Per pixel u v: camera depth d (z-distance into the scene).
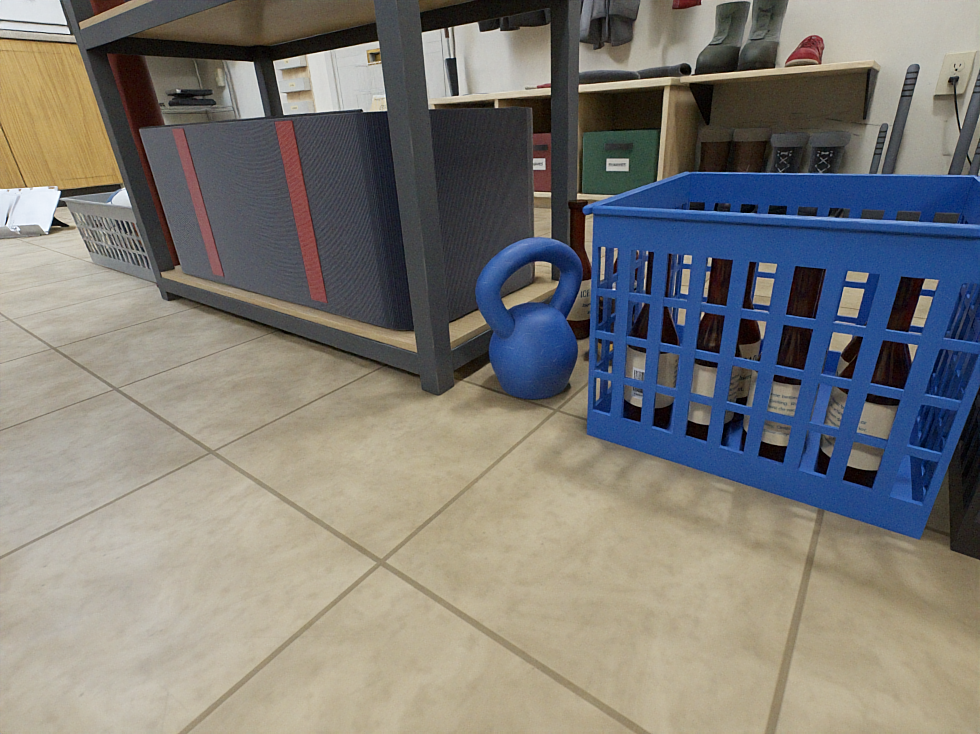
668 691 0.339
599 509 0.498
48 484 0.576
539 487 0.532
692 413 0.555
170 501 0.539
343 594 0.421
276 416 0.690
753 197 0.702
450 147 0.705
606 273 0.561
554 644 0.373
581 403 0.685
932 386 0.518
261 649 0.380
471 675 0.355
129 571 0.454
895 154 1.630
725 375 0.492
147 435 0.661
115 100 1.043
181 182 0.997
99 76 1.014
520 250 0.634
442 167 0.701
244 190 0.871
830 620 0.380
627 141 1.878
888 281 0.391
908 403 0.413
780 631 0.374
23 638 0.397
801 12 1.736
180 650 0.382
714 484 0.524
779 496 0.503
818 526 0.465
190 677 0.362
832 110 1.780
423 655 0.370
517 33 2.356
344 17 0.983
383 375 0.789
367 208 0.701
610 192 1.984
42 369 0.871
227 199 0.916
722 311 0.472
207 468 0.590
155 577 0.447
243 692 0.351
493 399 0.705
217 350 0.912
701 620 0.385
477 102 2.359
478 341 0.769
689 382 0.516
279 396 0.742
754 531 0.463
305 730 0.327
